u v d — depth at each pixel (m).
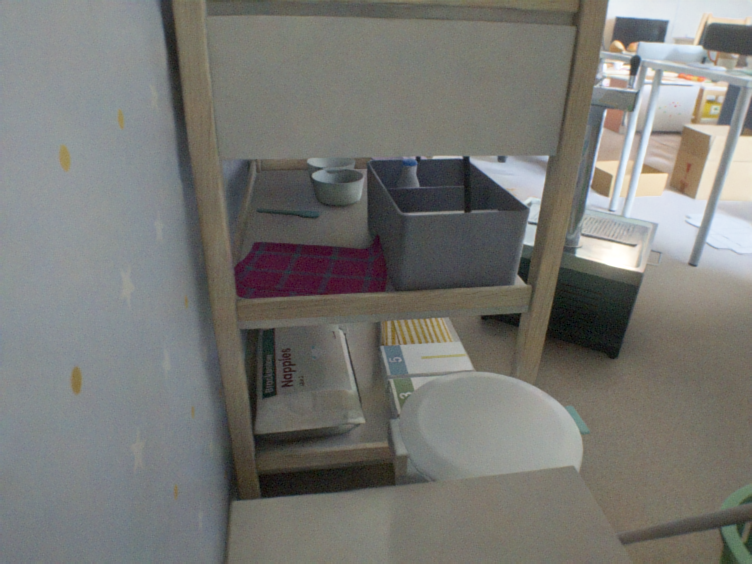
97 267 0.385
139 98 0.509
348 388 0.997
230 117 0.666
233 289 0.777
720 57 2.090
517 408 0.744
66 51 0.339
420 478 0.668
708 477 1.134
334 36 0.640
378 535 0.376
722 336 1.652
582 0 0.659
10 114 0.268
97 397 0.372
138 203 0.495
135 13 0.499
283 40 0.633
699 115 4.537
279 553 0.360
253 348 1.235
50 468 0.294
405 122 0.703
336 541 0.370
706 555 0.962
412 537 0.375
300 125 0.684
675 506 1.065
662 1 6.245
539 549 0.367
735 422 1.294
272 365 1.048
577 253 1.492
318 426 0.980
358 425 1.029
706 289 1.940
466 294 0.843
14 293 0.267
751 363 1.522
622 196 2.894
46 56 0.310
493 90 0.700
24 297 0.277
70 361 0.331
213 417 0.843
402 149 0.720
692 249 2.103
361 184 1.273
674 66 2.090
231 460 1.011
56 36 0.324
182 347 0.652
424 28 0.651
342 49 0.649
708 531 1.010
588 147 1.400
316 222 1.178
